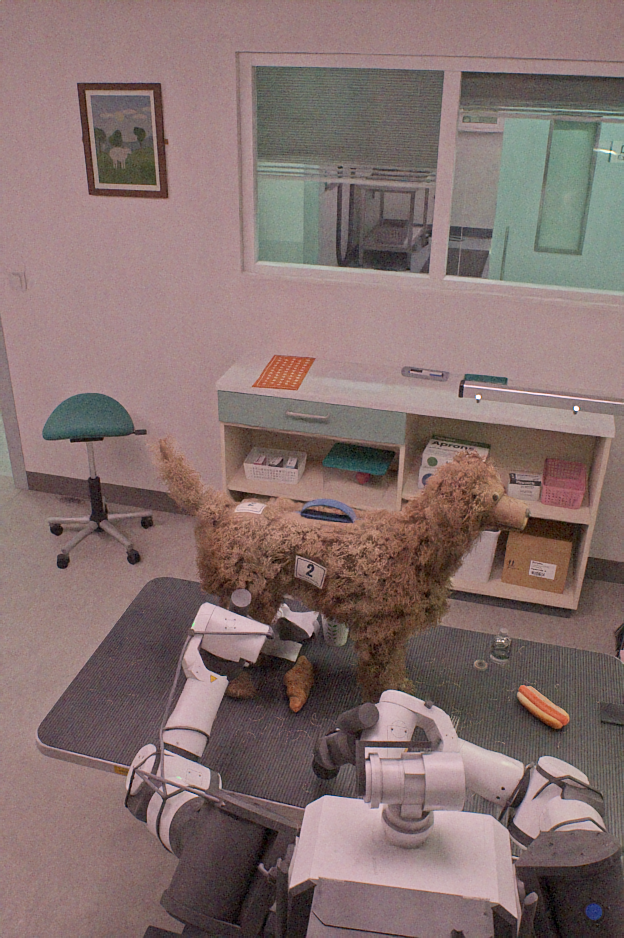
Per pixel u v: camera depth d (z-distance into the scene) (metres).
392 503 3.384
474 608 3.439
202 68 3.095
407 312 3.313
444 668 1.882
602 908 0.916
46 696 2.961
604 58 2.726
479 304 3.220
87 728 1.709
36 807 2.534
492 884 0.924
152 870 2.348
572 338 3.181
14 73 3.298
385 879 0.928
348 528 1.578
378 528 1.568
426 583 1.538
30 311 3.790
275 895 0.973
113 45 3.143
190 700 1.325
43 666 3.100
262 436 3.743
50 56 3.228
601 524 3.500
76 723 1.721
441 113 2.978
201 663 1.347
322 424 3.219
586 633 3.299
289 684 1.784
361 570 1.544
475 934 0.862
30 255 3.658
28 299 3.764
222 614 1.388
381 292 3.305
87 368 3.847
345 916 0.880
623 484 3.392
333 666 1.885
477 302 3.218
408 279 3.288
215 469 3.908
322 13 2.898
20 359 3.927
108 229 3.500
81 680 1.835
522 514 1.443
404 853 0.965
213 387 3.710
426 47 2.859
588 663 1.898
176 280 3.522
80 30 3.150
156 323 3.642
